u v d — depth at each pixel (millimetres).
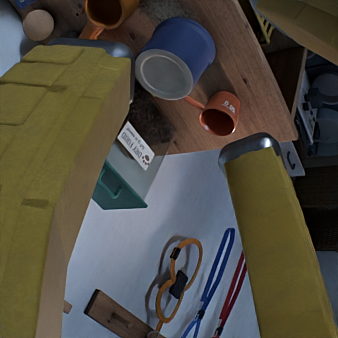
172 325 1065
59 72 65
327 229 1928
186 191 1167
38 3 657
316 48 59
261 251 77
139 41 652
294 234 76
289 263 72
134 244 967
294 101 732
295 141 1362
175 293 1001
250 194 87
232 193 89
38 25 634
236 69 620
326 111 1477
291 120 668
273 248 76
